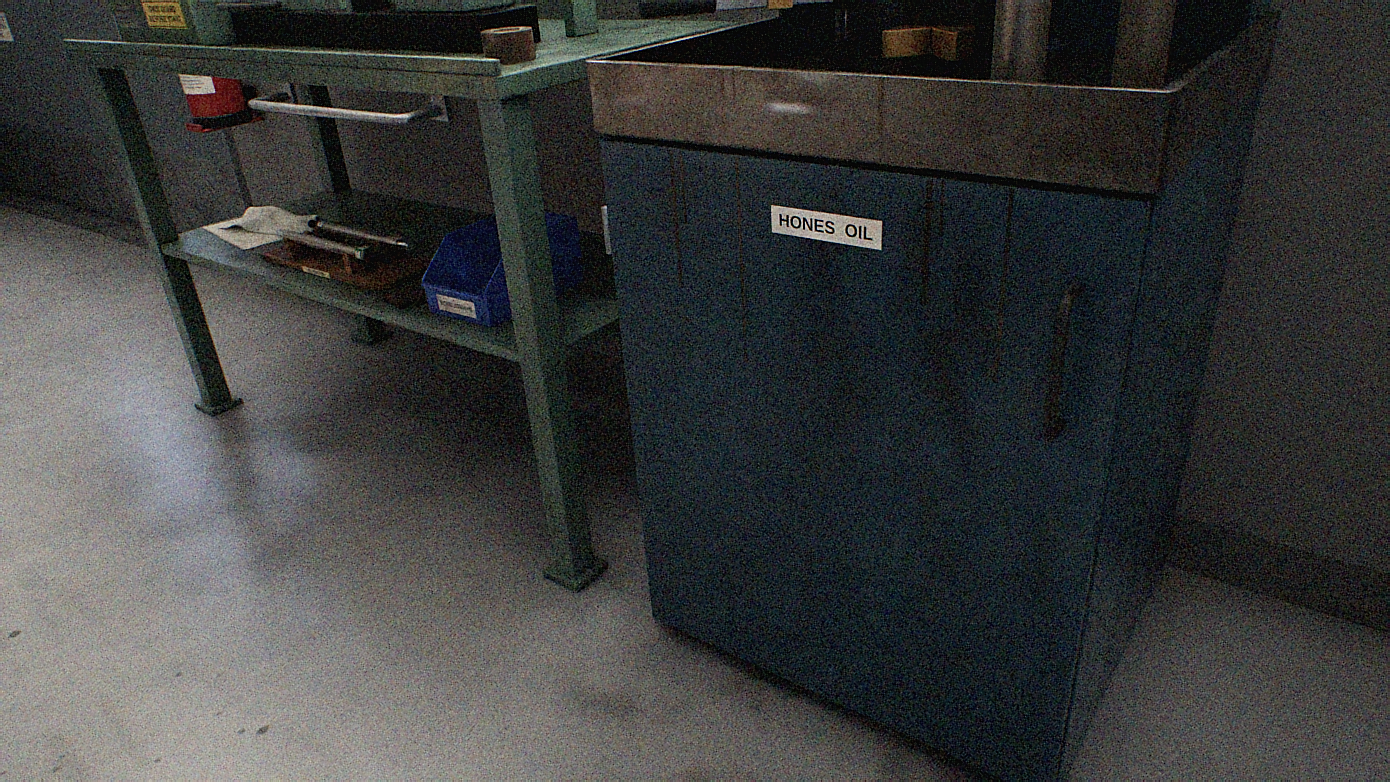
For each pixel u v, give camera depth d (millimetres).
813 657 1258
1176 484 1370
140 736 1329
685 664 1395
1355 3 1090
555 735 1289
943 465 1004
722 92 972
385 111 2271
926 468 1019
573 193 1999
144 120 3340
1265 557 1420
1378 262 1181
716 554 1291
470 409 2165
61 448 2117
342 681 1405
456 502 1823
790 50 1374
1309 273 1233
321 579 1631
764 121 956
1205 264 1097
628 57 1113
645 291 1166
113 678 1439
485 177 2149
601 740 1276
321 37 1596
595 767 1236
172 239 2059
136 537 1780
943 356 949
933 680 1142
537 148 2009
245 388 2340
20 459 2083
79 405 2312
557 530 1542
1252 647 1350
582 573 1579
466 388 2263
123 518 1842
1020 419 926
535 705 1340
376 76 1310
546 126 1966
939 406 976
